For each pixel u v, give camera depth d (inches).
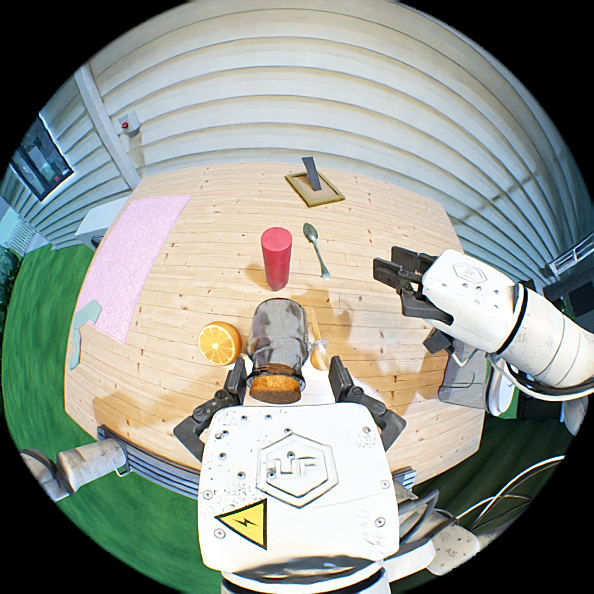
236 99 17.99
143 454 9.78
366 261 20.49
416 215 25.13
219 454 2.46
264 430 3.12
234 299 17.79
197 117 20.07
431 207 27.03
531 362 2.05
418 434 13.57
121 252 18.79
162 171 30.89
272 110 20.80
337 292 18.80
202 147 27.05
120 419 11.57
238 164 26.51
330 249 20.66
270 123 23.49
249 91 16.64
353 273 19.76
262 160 31.89
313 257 20.09
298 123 23.24
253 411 3.58
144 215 21.35
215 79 13.21
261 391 5.54
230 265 19.08
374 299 18.84
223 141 26.53
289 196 23.56
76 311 14.85
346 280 19.38
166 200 22.54
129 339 15.15
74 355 12.27
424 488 22.68
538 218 17.41
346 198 24.41
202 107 18.24
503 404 6.62
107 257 18.37
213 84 14.11
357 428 3.13
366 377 15.91
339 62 10.71
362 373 16.04
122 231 20.16
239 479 2.04
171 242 19.81
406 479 10.42
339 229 21.91
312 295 18.49
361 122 21.33
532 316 2.20
